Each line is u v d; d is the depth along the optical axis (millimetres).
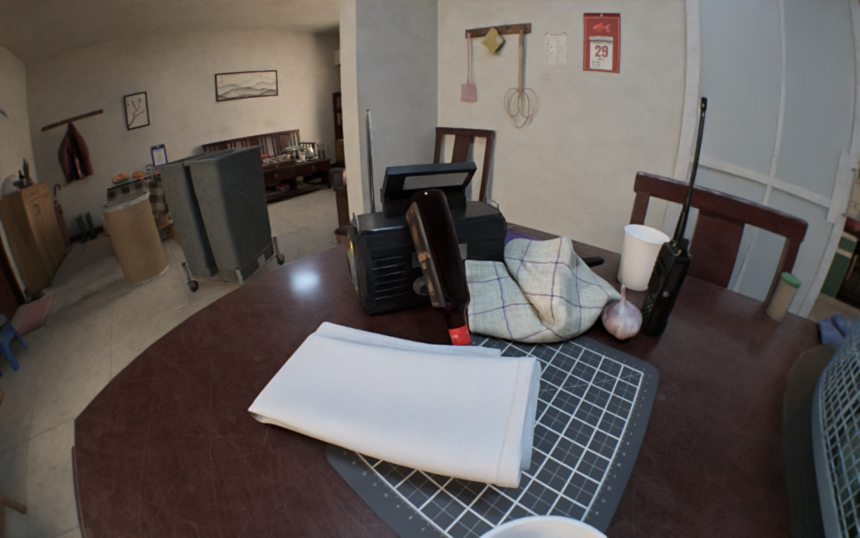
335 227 2839
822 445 80
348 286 461
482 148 1915
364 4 1342
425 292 380
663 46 1001
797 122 631
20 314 1187
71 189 2487
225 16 2986
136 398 228
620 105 1270
